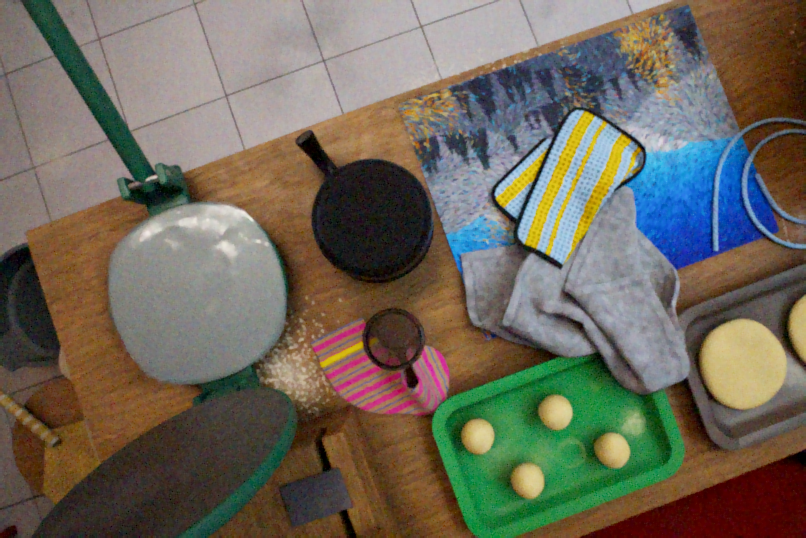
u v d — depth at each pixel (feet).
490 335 1.590
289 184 1.616
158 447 1.168
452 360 1.593
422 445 1.581
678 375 1.430
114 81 4.498
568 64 1.629
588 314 1.486
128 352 1.486
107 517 0.924
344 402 1.587
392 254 1.286
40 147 4.472
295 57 4.506
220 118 4.483
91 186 4.457
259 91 4.494
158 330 1.485
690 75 1.626
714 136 1.618
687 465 1.579
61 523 0.963
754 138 1.623
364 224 1.287
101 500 1.001
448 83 1.629
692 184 1.612
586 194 1.546
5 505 4.339
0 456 4.357
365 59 4.506
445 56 4.507
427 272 1.604
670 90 1.626
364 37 4.517
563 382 1.579
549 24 4.522
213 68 4.503
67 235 1.609
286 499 1.290
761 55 1.635
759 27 1.639
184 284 1.491
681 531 1.712
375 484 1.457
